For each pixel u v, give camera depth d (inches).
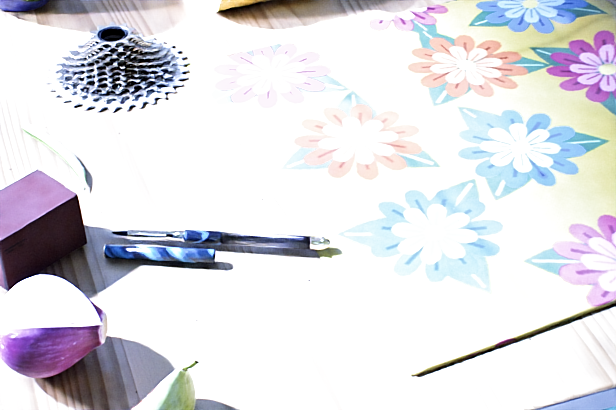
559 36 46.05
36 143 40.69
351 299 34.50
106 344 33.11
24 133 41.16
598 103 42.52
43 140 40.48
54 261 35.59
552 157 39.93
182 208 37.91
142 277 35.31
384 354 32.84
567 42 45.68
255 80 43.65
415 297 34.45
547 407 31.40
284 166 39.48
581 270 35.38
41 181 35.64
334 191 38.42
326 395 31.64
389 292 34.62
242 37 46.35
